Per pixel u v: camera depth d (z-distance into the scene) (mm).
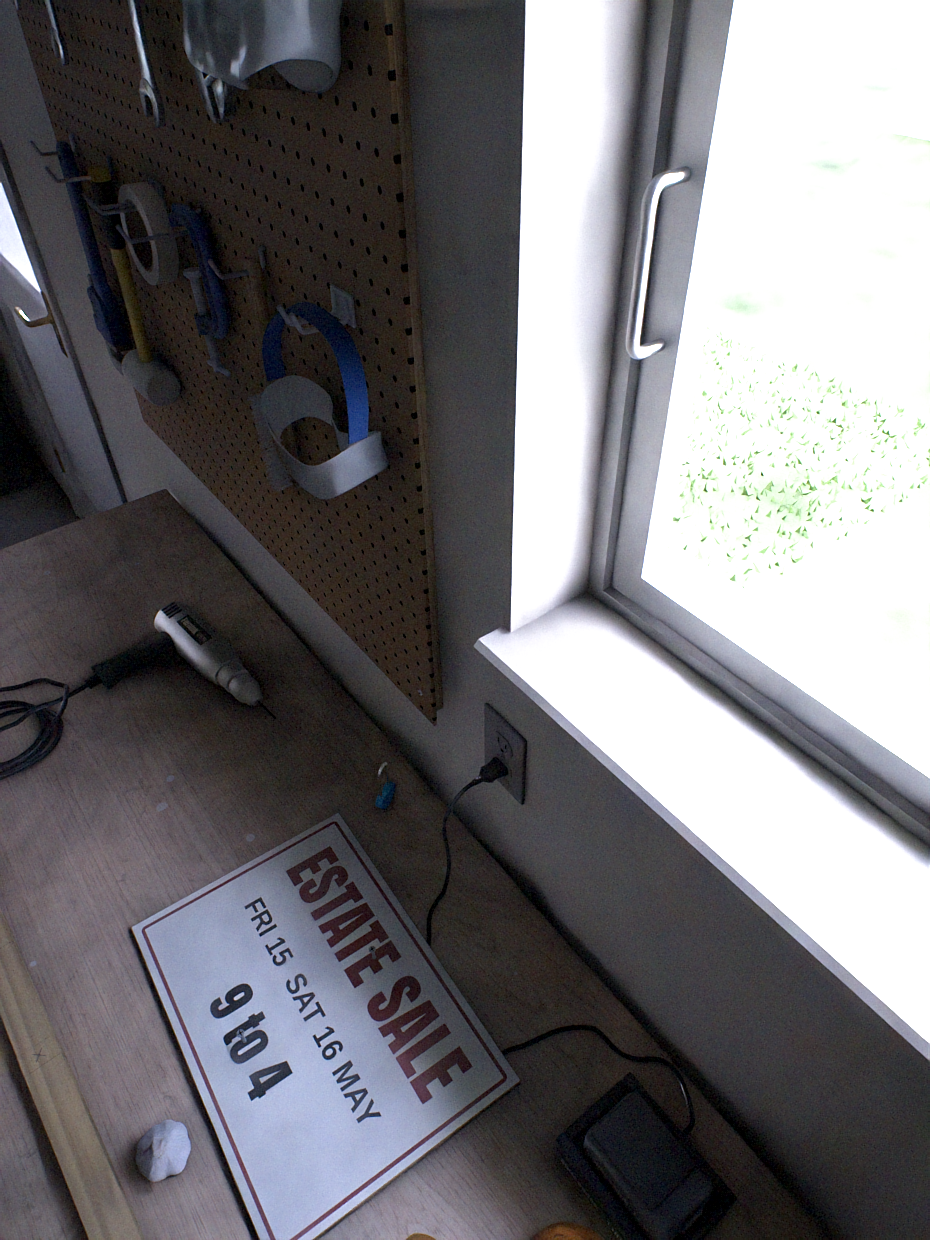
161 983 954
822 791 672
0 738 1235
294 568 1211
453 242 626
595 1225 788
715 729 721
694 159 559
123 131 1019
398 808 1131
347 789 1156
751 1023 760
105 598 1460
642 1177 743
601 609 835
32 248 1781
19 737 1236
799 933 589
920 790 631
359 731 1230
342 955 971
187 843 1098
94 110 1070
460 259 628
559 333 636
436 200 621
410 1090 864
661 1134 767
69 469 2909
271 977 955
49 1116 848
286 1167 818
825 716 678
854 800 665
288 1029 913
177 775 1179
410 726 1167
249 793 1154
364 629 1080
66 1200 811
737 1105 852
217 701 1279
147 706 1275
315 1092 866
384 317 708
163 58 841
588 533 803
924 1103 609
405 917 1002
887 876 617
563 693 755
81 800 1152
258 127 744
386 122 592
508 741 912
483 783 1037
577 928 992
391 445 798
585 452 733
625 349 670
